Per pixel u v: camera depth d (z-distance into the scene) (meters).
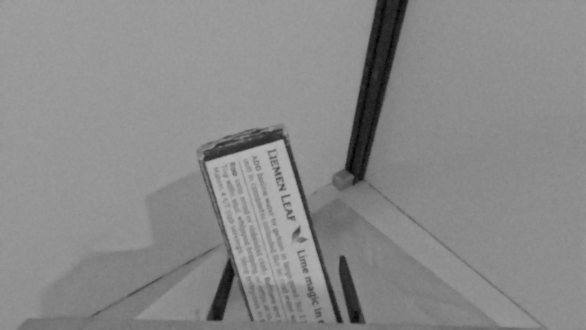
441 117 0.347
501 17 0.272
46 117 0.216
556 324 0.337
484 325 0.346
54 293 0.296
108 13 0.205
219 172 0.108
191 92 0.266
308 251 0.110
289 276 0.111
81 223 0.273
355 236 0.412
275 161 0.108
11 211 0.236
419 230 0.423
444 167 0.367
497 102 0.299
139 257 0.332
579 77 0.248
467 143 0.336
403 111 0.381
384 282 0.120
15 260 0.257
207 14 0.240
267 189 0.109
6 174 0.221
